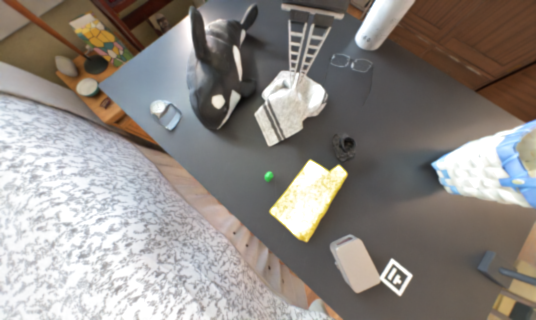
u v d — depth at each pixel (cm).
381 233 30.2
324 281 28.4
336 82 37.4
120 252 29.0
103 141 51.2
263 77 37.6
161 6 71.0
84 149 42.1
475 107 36.1
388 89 37.0
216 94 28.1
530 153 26.7
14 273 25.2
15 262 25.7
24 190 28.8
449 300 27.9
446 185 30.7
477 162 24.6
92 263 26.4
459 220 30.8
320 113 35.6
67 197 30.7
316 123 35.1
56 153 35.6
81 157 39.0
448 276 28.7
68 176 33.5
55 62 63.2
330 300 27.8
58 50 61.7
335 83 37.3
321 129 34.8
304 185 31.5
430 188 32.1
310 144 34.0
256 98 36.4
